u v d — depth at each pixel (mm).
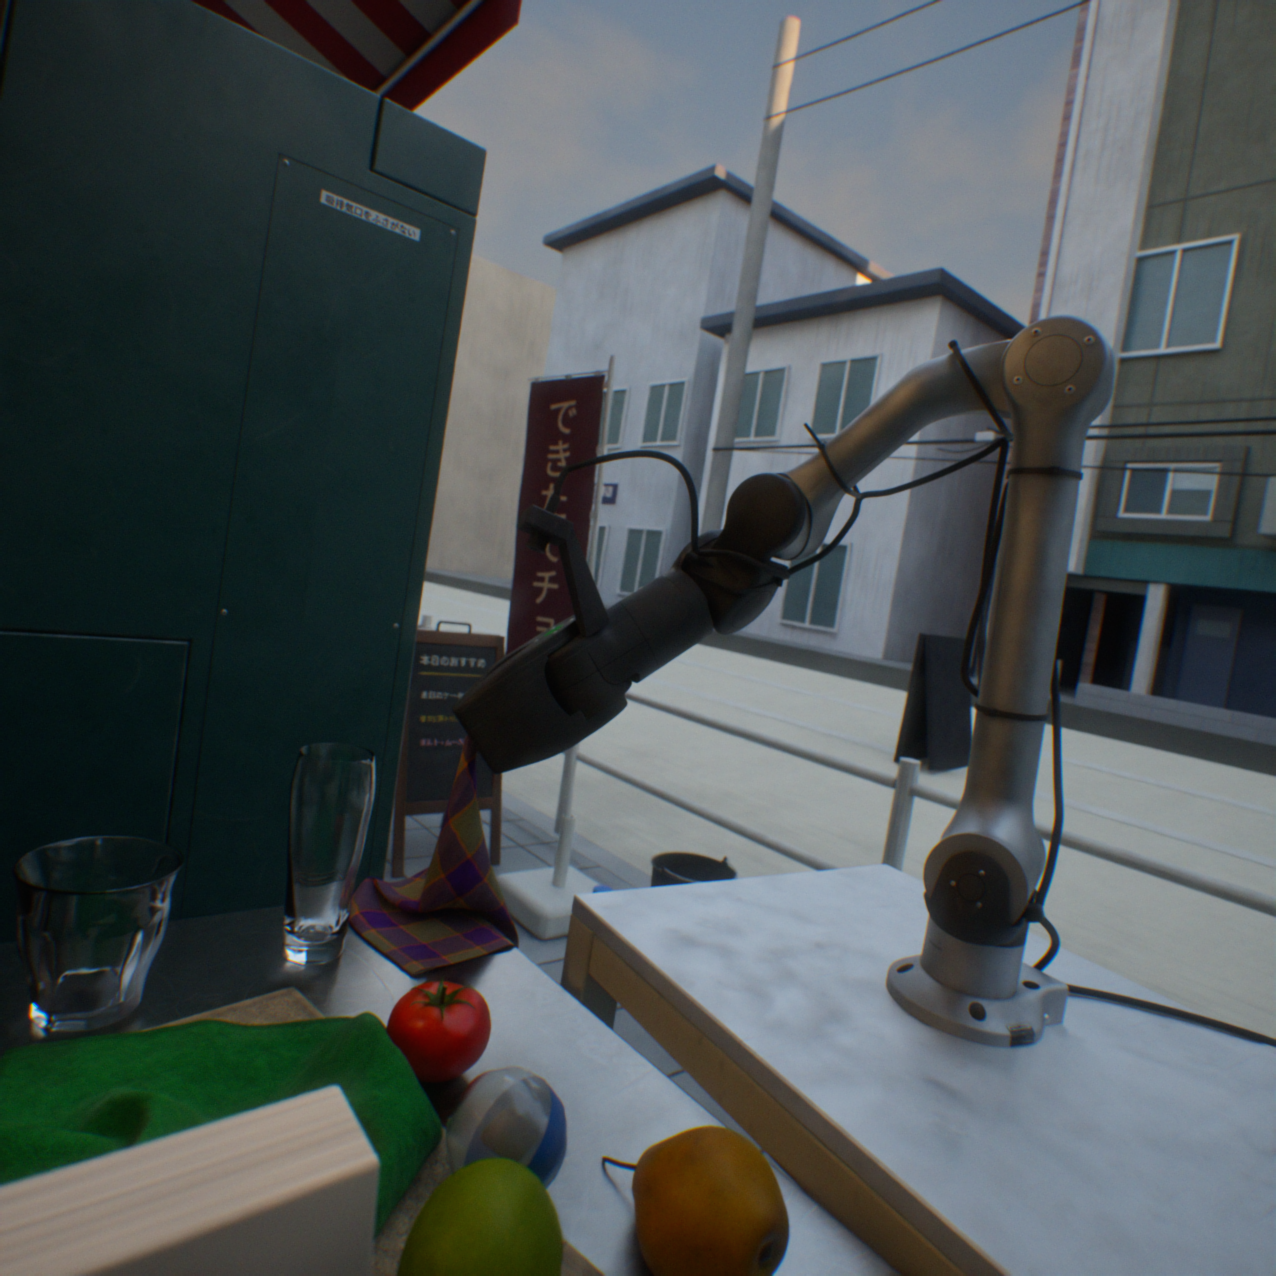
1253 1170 429
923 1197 375
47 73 821
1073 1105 468
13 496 854
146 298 906
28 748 892
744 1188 328
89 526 901
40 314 847
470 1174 301
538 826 3740
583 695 622
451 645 3157
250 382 987
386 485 1115
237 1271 196
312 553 1063
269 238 978
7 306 828
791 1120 448
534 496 2945
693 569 673
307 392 1031
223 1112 392
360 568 1107
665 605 645
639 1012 579
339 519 1080
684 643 655
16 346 838
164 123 893
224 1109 394
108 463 905
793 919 686
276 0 2348
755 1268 315
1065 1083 490
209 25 906
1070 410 524
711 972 569
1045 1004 557
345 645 1108
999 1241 354
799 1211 395
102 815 947
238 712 1031
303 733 1087
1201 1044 565
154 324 914
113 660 934
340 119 1010
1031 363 533
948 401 593
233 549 1001
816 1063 474
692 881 2594
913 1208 376
